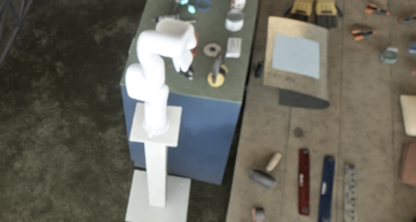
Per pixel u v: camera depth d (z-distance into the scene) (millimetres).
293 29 2305
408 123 1998
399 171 1924
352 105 2143
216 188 2877
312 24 2462
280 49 2246
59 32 4051
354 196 1908
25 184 3257
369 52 2277
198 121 2356
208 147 2541
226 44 2296
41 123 3529
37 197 3173
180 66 2135
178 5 2500
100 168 3173
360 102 2141
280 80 2150
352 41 2338
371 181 1930
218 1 2474
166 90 1872
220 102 2149
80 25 4032
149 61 1695
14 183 3286
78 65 3770
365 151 2007
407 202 1849
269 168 2046
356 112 2119
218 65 2031
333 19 2432
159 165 2390
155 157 2325
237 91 2126
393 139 2007
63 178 3204
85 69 3725
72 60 3819
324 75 2165
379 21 2364
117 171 3125
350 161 2000
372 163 1971
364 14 2412
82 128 3403
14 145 3477
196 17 2450
